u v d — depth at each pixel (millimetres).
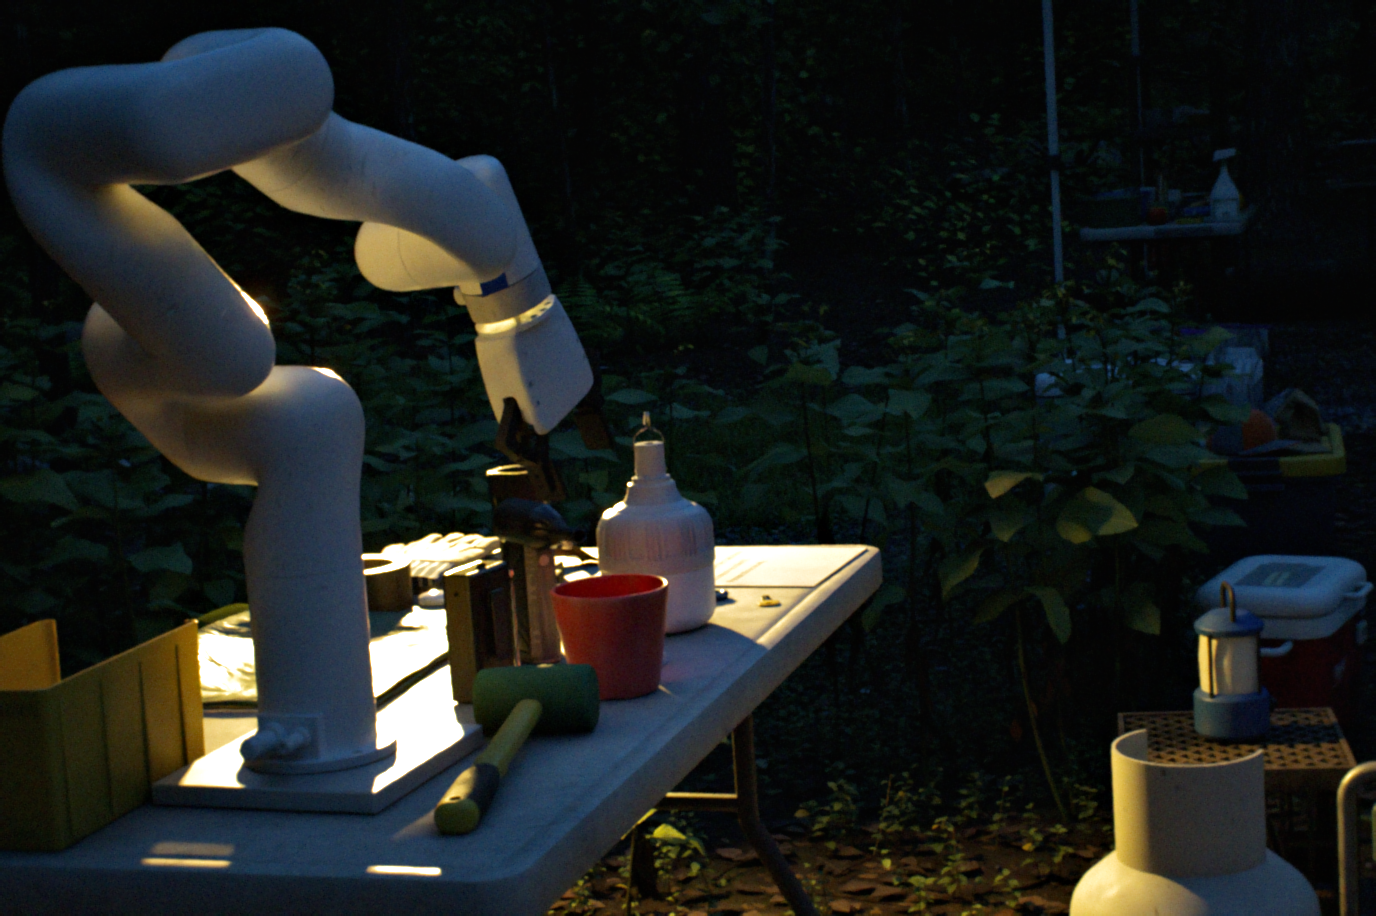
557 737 1975
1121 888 2819
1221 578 4504
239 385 1780
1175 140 18960
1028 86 22002
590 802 1777
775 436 8639
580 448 5109
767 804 4250
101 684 1792
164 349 1744
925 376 4254
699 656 2238
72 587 6214
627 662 2076
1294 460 5830
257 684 1877
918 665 4212
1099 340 4561
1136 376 4901
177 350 1744
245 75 1671
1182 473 4659
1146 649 4687
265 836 1747
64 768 1744
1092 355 4337
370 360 5857
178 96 1622
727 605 2464
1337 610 4387
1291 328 11883
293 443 1813
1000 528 4020
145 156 1619
